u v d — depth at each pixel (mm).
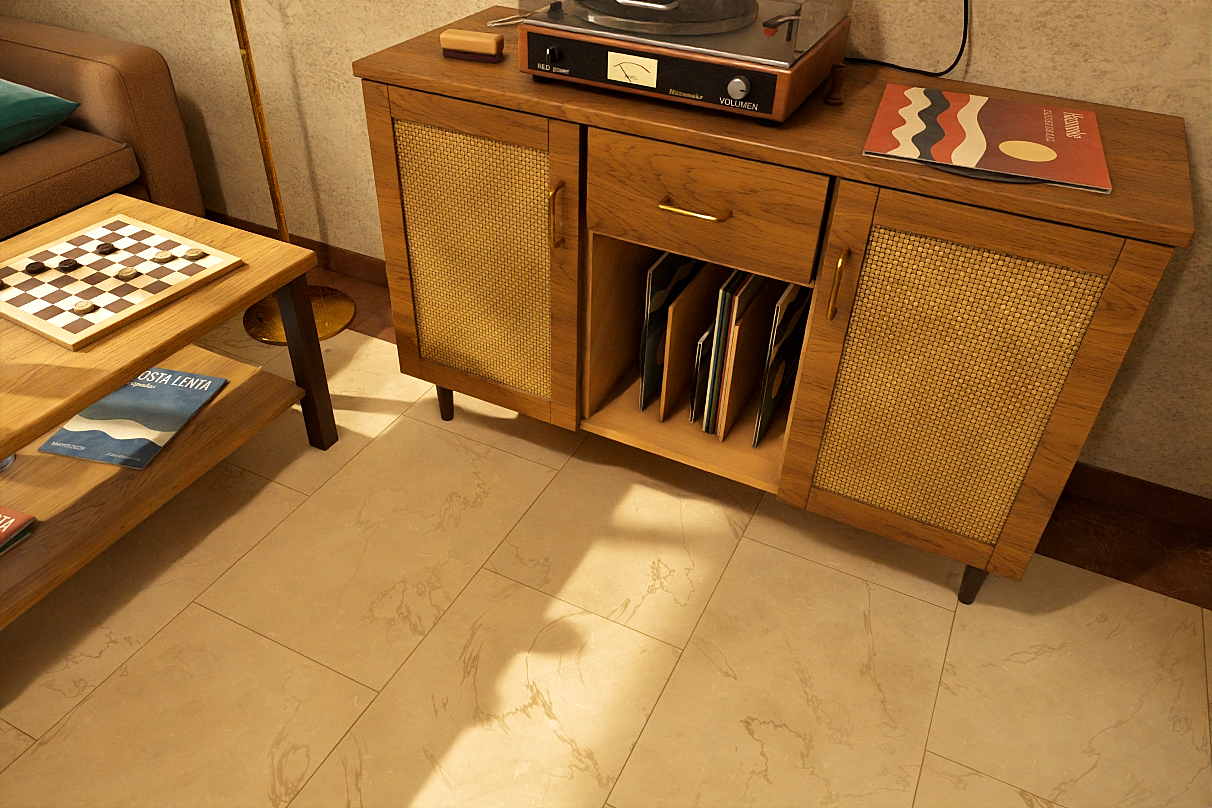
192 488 1775
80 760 1310
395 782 1298
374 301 2365
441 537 1690
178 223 1710
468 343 1731
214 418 1703
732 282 1550
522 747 1349
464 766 1321
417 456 1873
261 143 2006
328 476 1815
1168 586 1648
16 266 1533
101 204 1765
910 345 1316
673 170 1328
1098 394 1224
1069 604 1606
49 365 1330
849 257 1278
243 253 1623
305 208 2406
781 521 1753
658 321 1685
